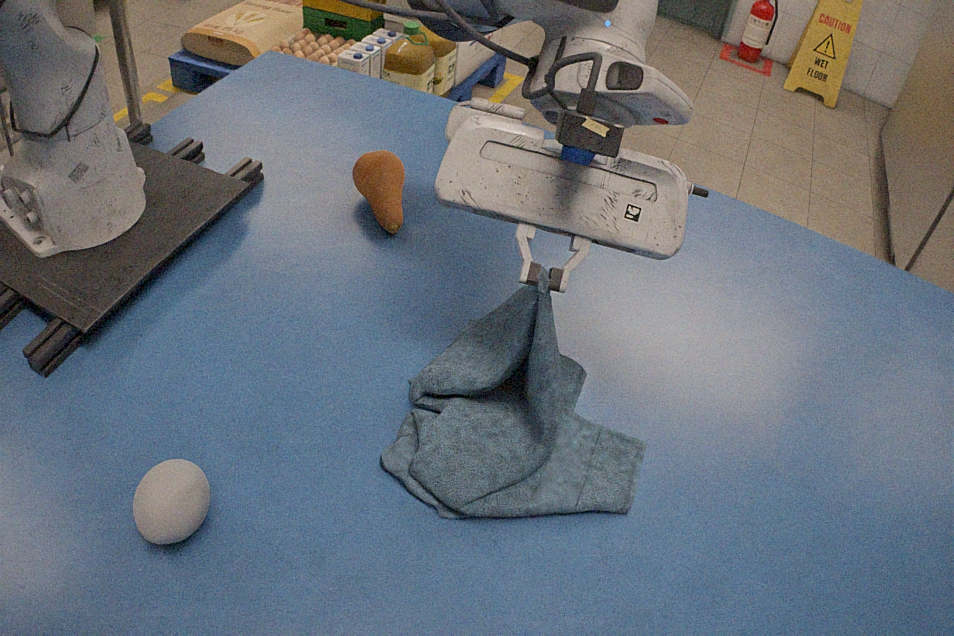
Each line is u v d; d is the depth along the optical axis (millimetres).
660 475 654
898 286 912
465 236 867
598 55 448
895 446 706
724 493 646
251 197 879
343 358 712
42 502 553
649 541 604
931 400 761
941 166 1886
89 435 609
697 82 3191
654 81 464
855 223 2516
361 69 2275
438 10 530
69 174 672
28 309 706
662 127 2809
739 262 897
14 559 511
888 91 3376
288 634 512
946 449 709
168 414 639
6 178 717
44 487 564
